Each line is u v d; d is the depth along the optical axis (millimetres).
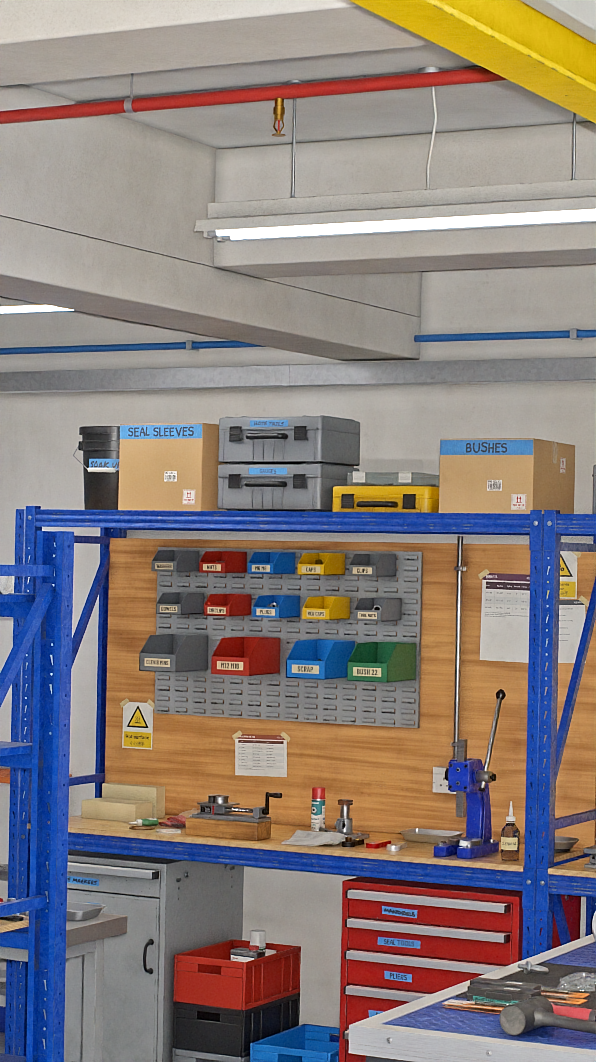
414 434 8090
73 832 7981
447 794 7912
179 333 8549
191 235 6692
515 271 7922
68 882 8009
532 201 5434
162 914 7829
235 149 6780
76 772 8724
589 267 7795
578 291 7812
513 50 3191
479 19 3171
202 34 3792
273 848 7610
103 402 8700
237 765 8301
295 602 8140
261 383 8296
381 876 7429
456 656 7875
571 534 7743
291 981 8008
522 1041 4525
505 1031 4596
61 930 5795
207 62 4006
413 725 7963
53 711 5844
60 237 6091
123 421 8657
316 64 5628
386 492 7543
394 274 7893
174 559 8415
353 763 8084
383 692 8021
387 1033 4614
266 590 8246
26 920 5800
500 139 6383
